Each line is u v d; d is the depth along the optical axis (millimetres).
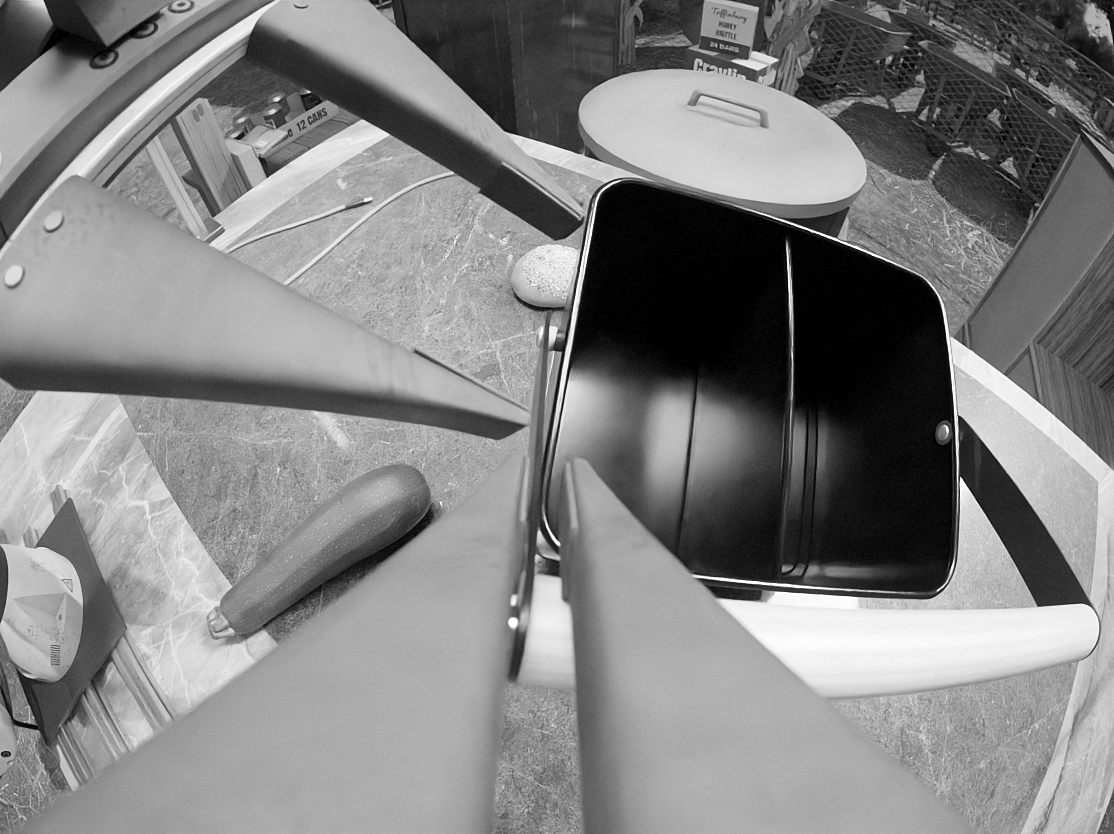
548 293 437
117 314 60
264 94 2804
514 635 82
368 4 108
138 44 58
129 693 275
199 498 366
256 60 97
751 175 637
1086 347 739
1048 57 5399
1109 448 682
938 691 267
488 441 389
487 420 104
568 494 87
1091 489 332
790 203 623
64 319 53
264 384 77
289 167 652
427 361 97
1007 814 195
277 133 1007
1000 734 236
